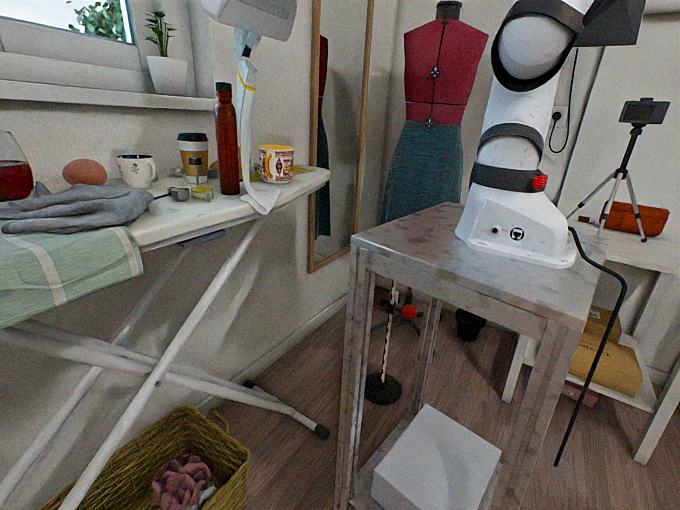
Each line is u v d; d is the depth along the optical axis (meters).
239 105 0.646
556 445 1.293
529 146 0.574
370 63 1.701
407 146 1.511
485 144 0.610
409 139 1.504
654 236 1.334
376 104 1.851
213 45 0.971
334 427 1.288
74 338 0.664
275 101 1.222
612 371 1.253
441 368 1.634
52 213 0.492
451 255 0.586
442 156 1.467
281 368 1.553
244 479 0.953
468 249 0.619
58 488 0.905
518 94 0.600
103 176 0.669
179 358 1.130
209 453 1.073
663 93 1.352
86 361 0.609
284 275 1.514
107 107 0.788
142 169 0.698
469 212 0.651
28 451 0.690
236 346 1.355
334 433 1.264
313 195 1.518
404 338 1.830
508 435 1.315
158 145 0.905
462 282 0.518
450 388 1.518
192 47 1.005
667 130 1.375
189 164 0.726
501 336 1.912
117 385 0.969
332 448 1.208
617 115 1.438
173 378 0.778
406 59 1.434
